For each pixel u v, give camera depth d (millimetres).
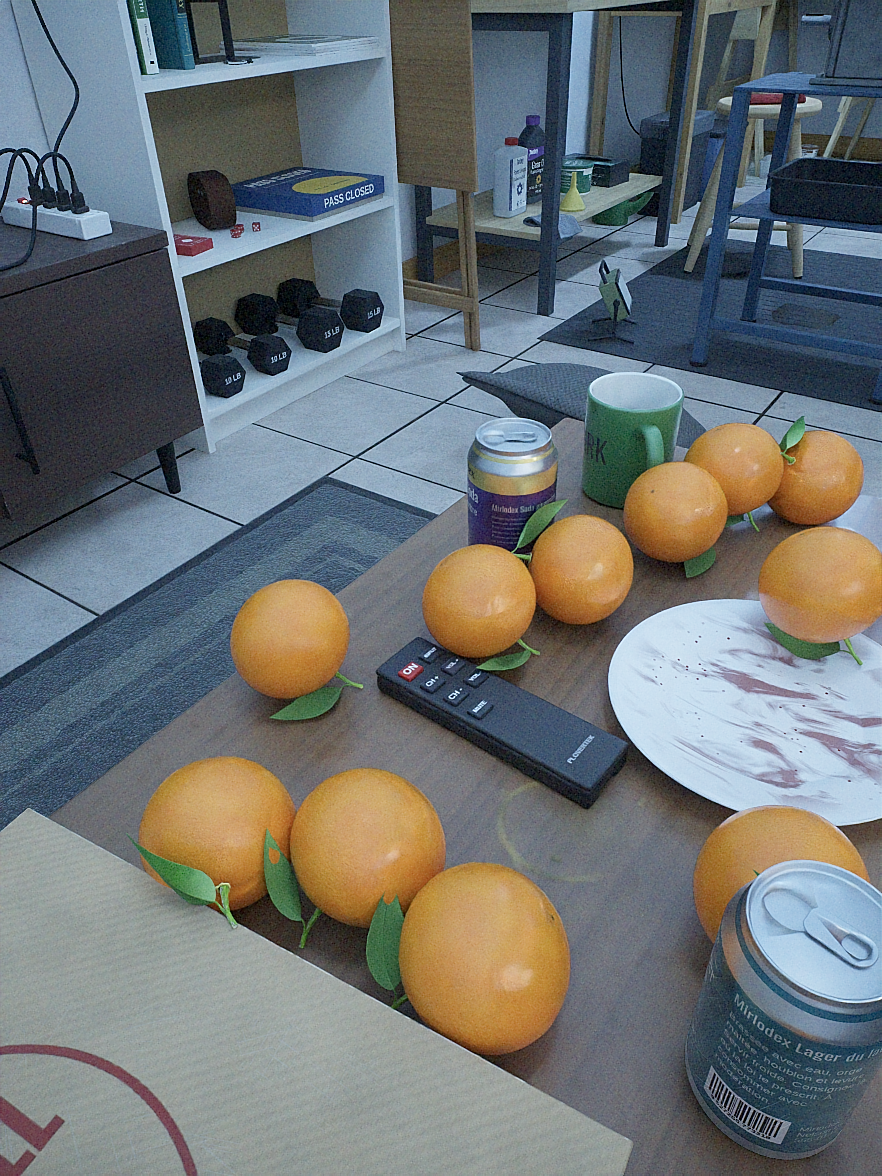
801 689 558
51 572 1455
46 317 1277
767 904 312
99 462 1437
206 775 419
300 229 1799
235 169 1951
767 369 2069
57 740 1130
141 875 415
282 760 528
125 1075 340
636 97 3471
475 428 1858
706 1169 345
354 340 2063
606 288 2170
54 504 1641
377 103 1908
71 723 1153
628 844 472
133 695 1196
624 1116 362
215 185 1734
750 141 3567
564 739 511
